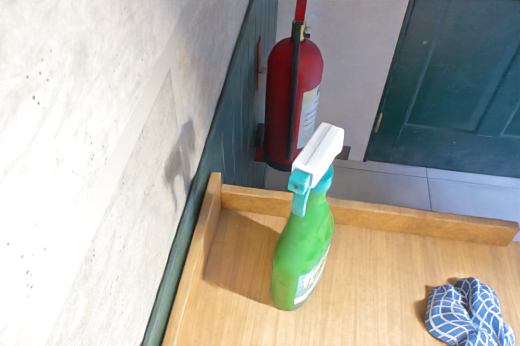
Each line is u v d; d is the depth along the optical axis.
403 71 1.745
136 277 0.419
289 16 1.646
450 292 0.584
